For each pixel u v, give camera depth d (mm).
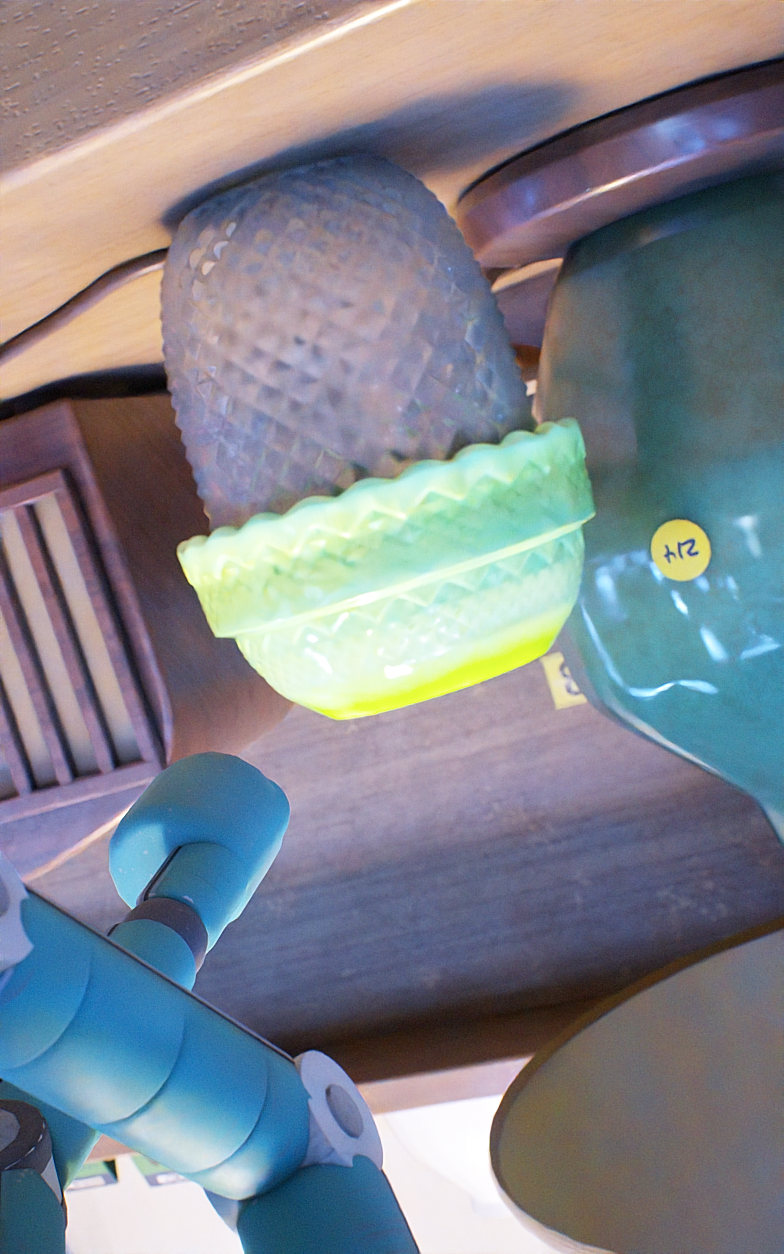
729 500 502
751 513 501
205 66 350
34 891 140
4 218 399
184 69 352
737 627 509
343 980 1007
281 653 438
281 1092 156
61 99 364
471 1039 945
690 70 485
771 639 508
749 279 518
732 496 502
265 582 424
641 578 522
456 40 371
